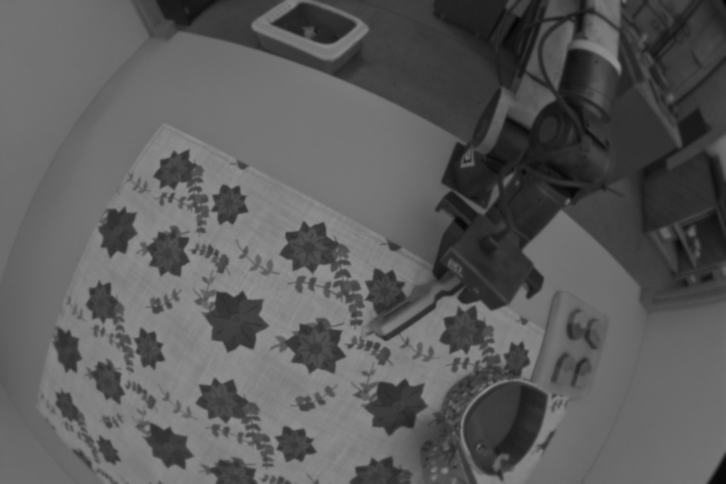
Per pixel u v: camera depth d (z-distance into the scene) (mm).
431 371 358
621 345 350
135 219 406
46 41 272
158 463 309
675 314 261
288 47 1285
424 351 365
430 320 375
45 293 370
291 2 1299
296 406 346
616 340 354
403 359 363
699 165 594
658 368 252
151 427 327
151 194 416
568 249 402
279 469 319
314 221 407
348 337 369
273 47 1359
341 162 431
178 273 387
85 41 361
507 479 300
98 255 390
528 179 204
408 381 355
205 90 466
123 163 432
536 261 396
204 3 1469
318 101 458
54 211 410
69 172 430
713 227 616
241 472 316
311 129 444
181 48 500
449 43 1471
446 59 1429
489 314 376
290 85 467
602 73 125
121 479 290
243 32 1465
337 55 1202
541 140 185
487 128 291
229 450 325
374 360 363
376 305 380
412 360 362
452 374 356
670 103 378
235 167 427
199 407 340
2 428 204
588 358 341
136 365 350
